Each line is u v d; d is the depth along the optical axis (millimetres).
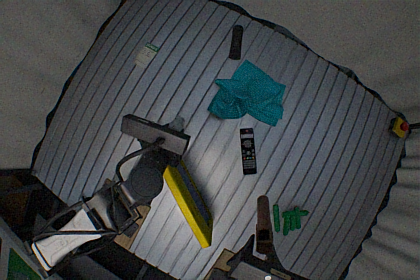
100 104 826
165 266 775
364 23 514
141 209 773
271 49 817
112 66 824
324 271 762
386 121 794
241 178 802
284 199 783
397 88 676
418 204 588
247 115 803
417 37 421
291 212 721
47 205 1659
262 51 829
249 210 783
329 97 802
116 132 808
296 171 788
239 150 798
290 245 772
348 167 787
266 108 782
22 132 674
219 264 756
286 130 798
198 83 813
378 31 504
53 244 324
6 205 1465
